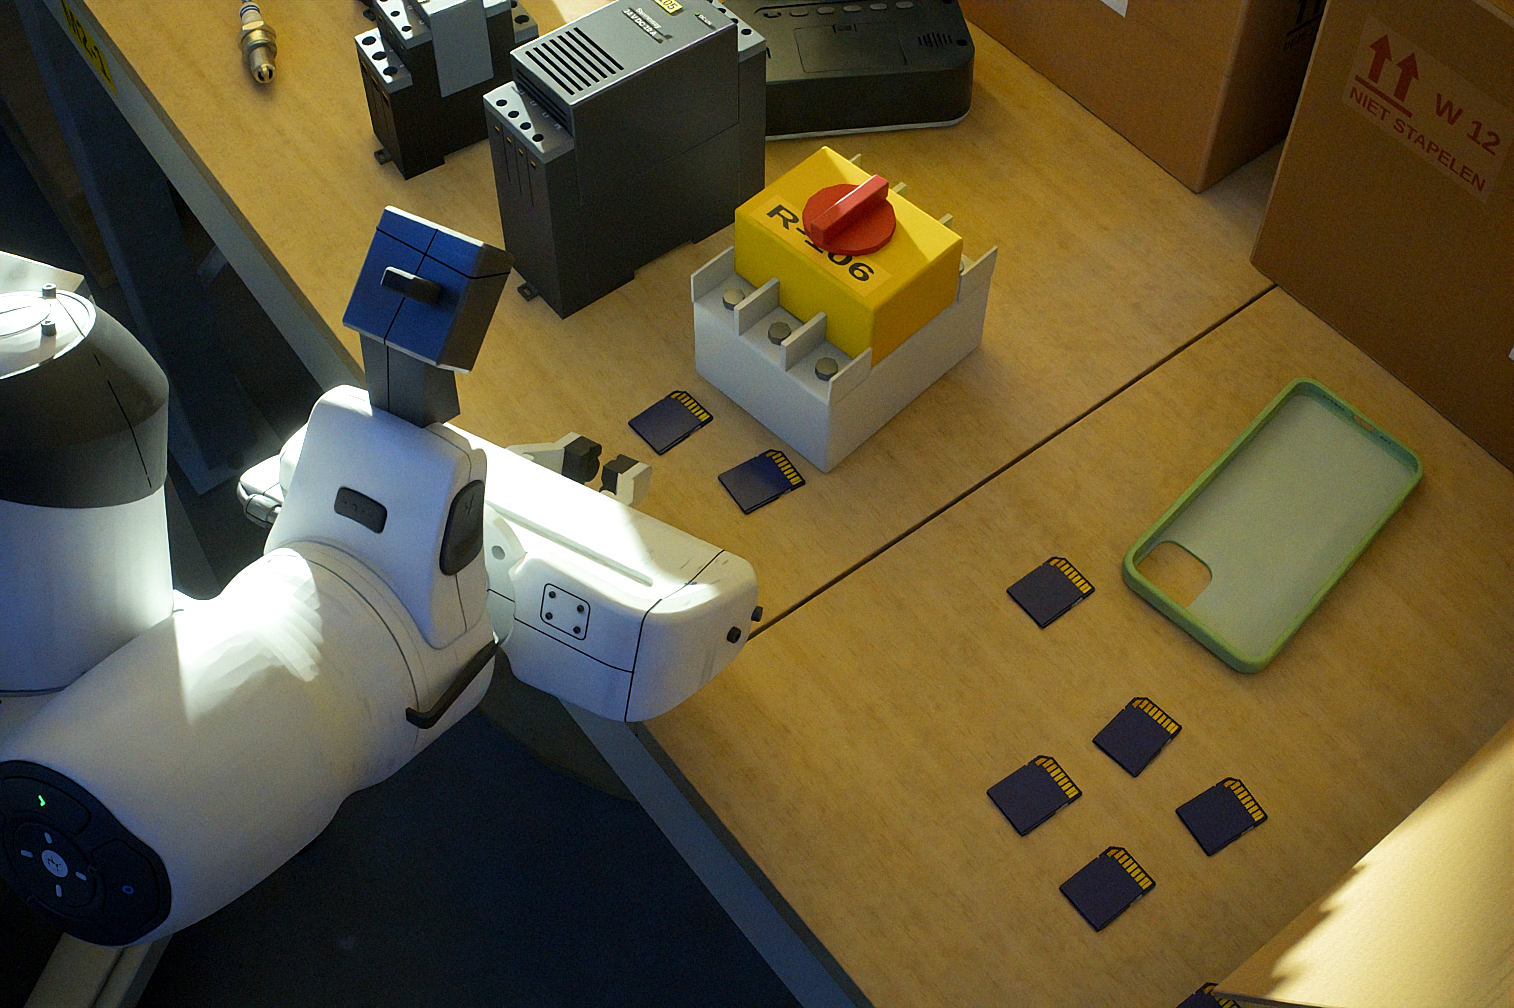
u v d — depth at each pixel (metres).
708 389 0.790
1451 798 0.599
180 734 0.484
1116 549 0.737
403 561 0.560
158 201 1.382
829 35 0.868
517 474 0.677
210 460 1.644
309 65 0.930
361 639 0.546
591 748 1.462
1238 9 0.762
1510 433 0.745
